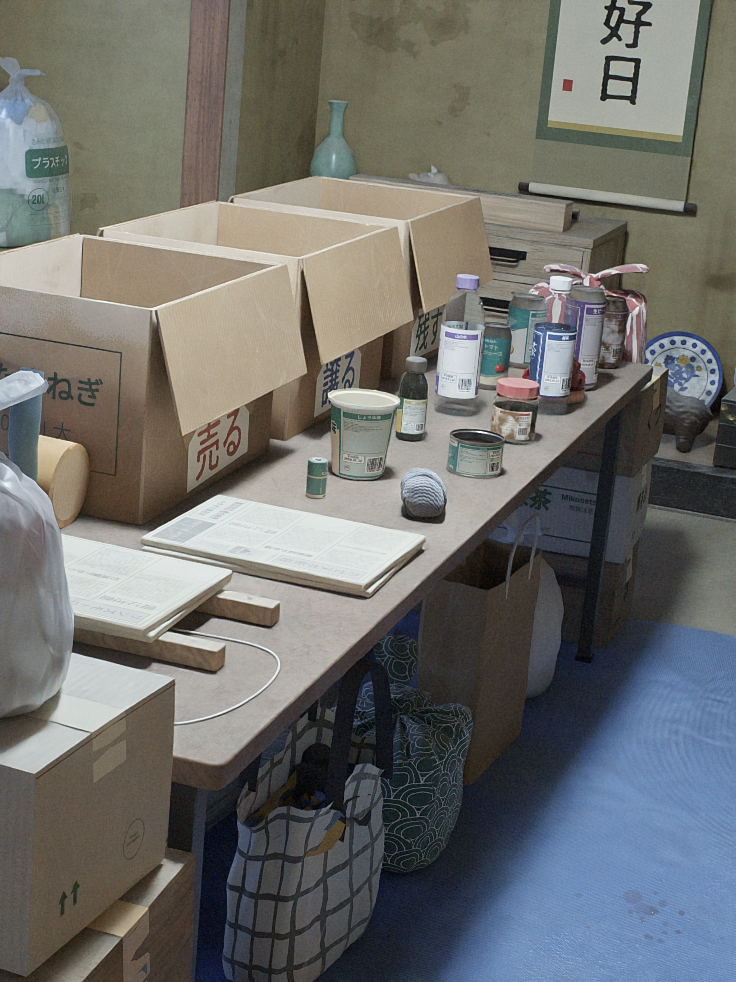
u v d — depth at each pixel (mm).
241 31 4617
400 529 2268
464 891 2563
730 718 3231
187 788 1648
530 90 4987
